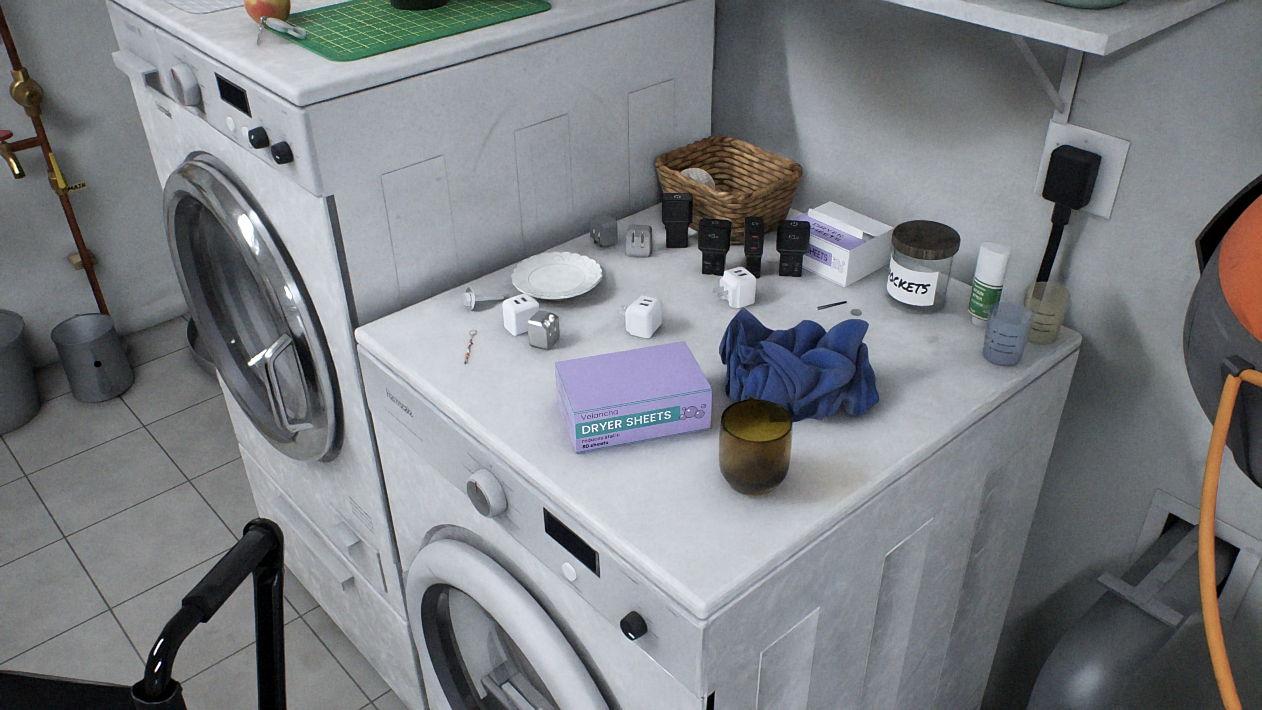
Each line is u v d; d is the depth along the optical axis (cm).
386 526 168.7
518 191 157.2
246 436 216.5
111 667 219.3
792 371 122.7
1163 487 156.1
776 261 158.1
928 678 159.1
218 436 282.6
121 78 291.7
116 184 302.9
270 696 124.2
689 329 142.9
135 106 297.3
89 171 296.4
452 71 140.6
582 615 124.7
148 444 280.1
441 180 146.8
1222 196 133.2
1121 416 156.8
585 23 152.3
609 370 124.6
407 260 148.7
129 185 305.5
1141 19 100.2
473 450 129.0
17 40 270.9
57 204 294.4
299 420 161.7
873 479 117.2
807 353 127.3
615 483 117.1
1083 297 153.8
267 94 134.1
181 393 299.0
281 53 138.4
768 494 115.3
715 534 110.3
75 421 288.8
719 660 109.2
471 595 137.1
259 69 133.7
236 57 137.8
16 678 104.2
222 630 227.1
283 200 145.7
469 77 142.8
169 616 230.6
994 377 132.9
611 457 120.8
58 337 292.9
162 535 251.5
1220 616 157.1
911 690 156.1
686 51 168.4
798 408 124.9
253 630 227.0
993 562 155.9
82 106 287.9
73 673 218.1
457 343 140.8
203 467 272.0
